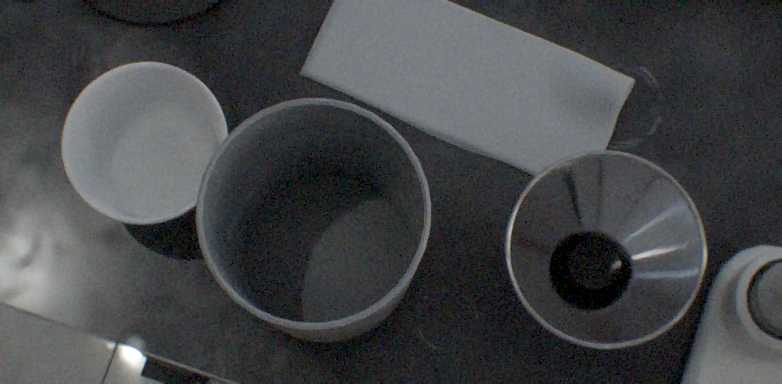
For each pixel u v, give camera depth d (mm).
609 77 908
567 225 860
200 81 860
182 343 892
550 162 907
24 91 922
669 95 915
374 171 865
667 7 925
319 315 890
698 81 917
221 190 809
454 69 919
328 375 887
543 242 849
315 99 784
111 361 1743
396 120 915
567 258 869
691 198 903
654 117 913
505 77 917
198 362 890
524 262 832
